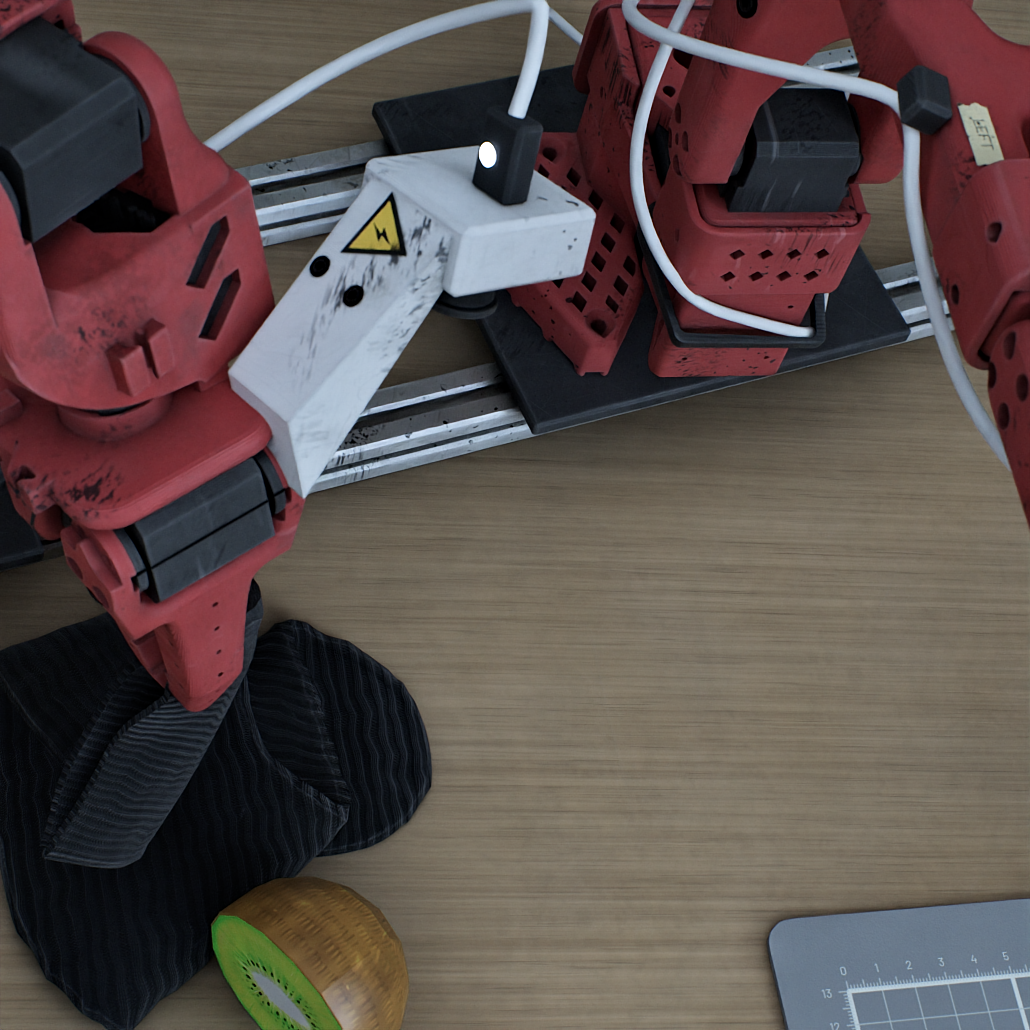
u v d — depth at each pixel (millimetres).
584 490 751
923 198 499
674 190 661
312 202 768
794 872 692
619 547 742
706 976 669
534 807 688
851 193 667
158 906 630
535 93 802
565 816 688
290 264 777
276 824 644
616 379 743
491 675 709
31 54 449
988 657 745
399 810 674
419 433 726
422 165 498
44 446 489
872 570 755
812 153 636
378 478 739
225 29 827
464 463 748
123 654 660
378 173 493
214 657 531
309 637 698
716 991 667
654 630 728
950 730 728
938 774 719
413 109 788
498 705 704
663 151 716
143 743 574
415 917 663
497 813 684
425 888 668
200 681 534
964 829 710
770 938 677
